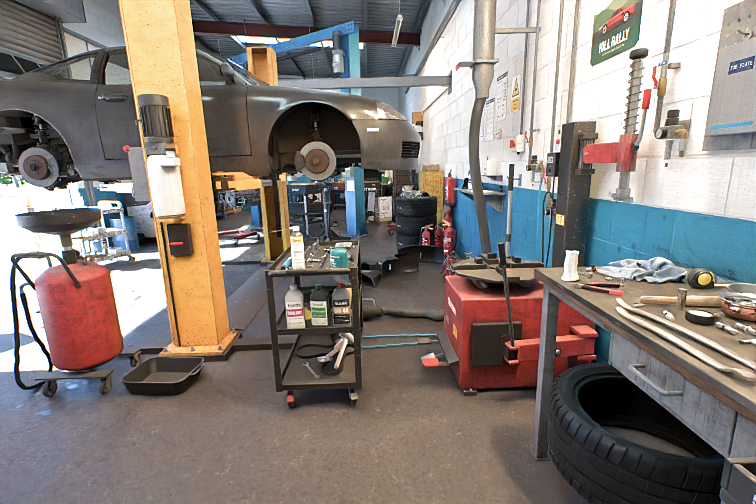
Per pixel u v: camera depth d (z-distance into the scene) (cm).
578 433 132.9
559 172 234.8
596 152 203.4
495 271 233.4
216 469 180.8
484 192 382.5
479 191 319.0
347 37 677.5
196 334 290.1
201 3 827.3
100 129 315.0
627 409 174.7
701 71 155.4
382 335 314.3
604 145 196.4
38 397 244.2
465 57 511.4
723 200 147.5
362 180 750.5
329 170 337.8
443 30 612.9
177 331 287.3
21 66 371.9
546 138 289.1
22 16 531.3
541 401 173.9
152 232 744.6
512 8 346.7
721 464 113.7
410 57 1100.6
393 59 1194.4
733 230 144.0
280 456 187.6
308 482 171.7
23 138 352.9
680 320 110.6
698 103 157.2
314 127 343.2
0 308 410.5
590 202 234.9
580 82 242.1
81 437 205.9
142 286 473.4
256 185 327.0
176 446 196.7
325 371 233.8
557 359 229.1
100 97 311.8
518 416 211.6
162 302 413.3
